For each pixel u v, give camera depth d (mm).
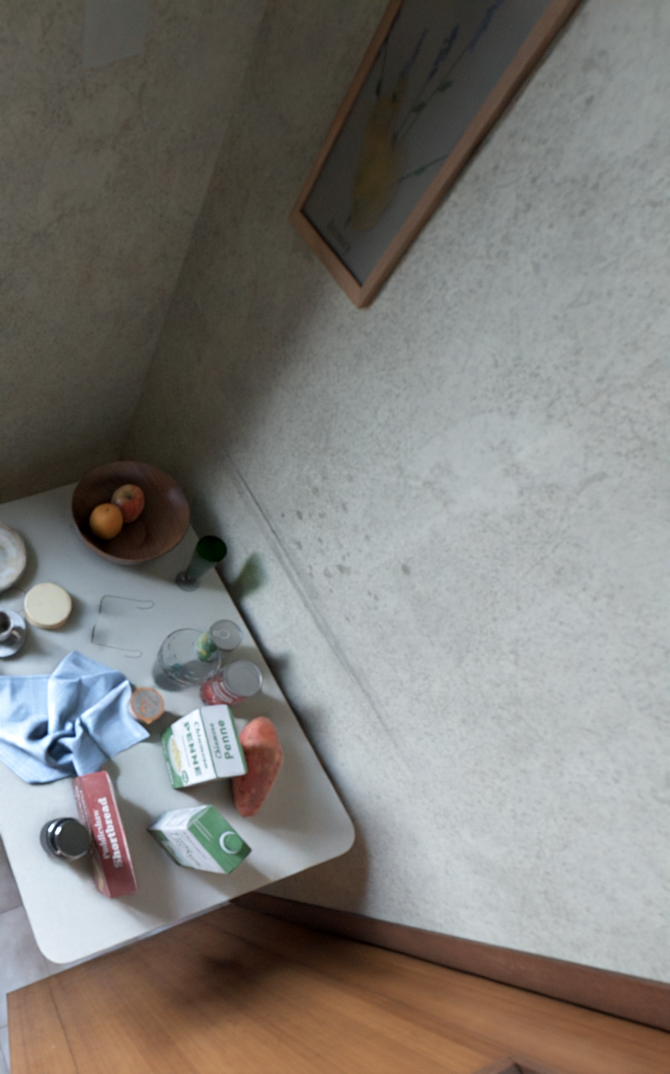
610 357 424
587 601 490
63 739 862
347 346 638
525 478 506
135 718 878
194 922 1468
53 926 813
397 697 734
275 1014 833
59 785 882
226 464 929
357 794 875
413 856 800
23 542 1012
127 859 741
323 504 750
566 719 538
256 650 964
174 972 1157
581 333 436
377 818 848
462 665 627
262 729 835
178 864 827
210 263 812
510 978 689
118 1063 858
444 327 531
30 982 1465
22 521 1049
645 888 519
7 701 922
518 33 410
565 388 457
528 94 421
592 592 484
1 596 995
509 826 635
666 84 356
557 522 493
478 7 427
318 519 768
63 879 835
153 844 853
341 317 634
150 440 1151
